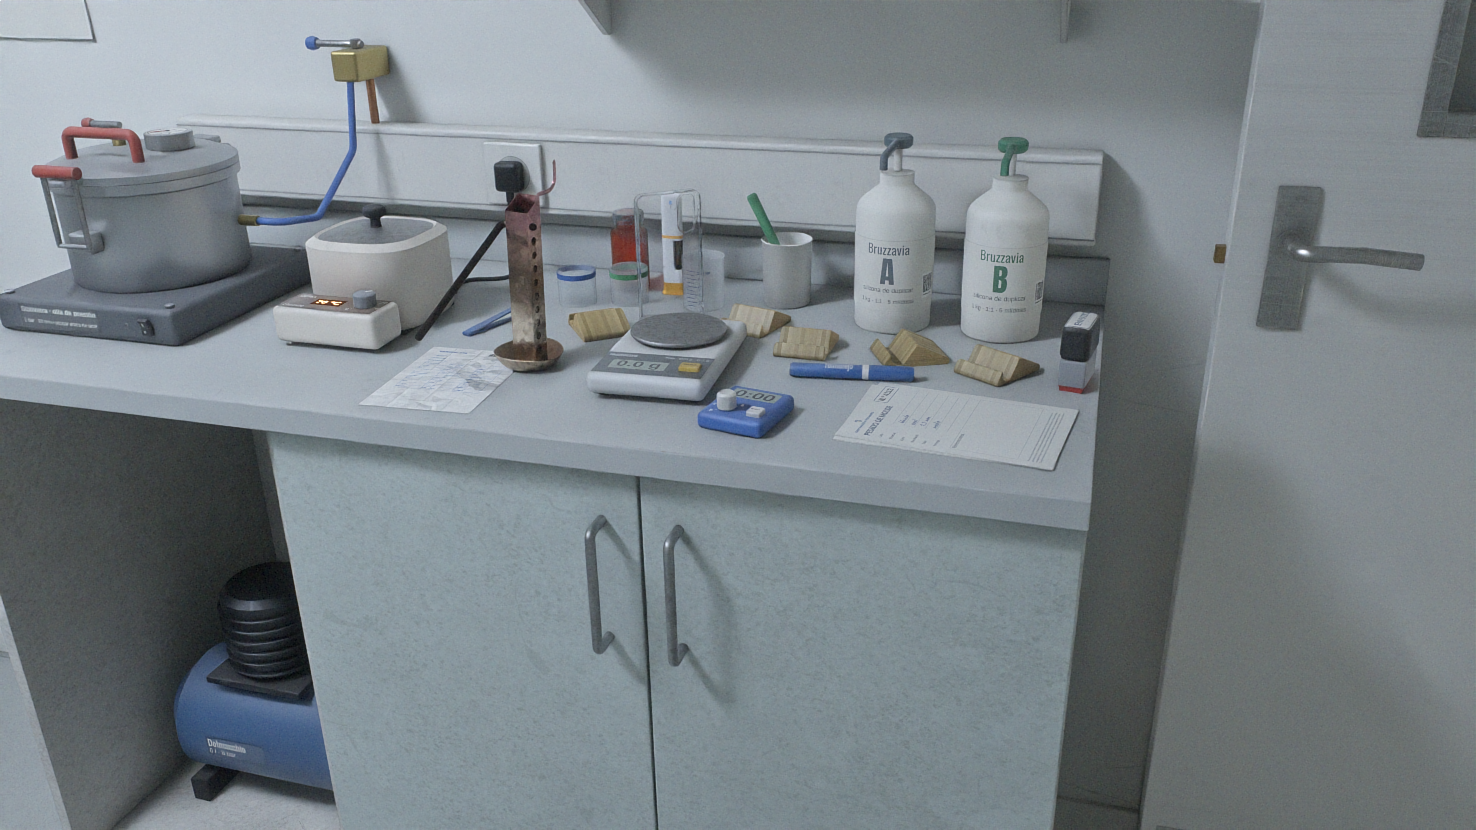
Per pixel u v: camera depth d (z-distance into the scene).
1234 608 1.514
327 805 1.853
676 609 1.248
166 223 1.480
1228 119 1.421
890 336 1.445
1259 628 1.516
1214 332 1.396
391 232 1.478
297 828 1.808
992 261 1.379
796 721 1.259
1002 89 1.481
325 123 1.728
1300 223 1.312
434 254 1.494
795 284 1.530
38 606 1.643
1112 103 1.451
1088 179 1.445
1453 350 1.329
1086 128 1.471
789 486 1.134
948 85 1.498
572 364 1.377
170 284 1.506
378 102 1.736
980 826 1.243
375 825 1.515
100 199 1.451
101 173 1.442
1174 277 1.509
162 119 1.854
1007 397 1.268
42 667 1.660
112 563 1.763
